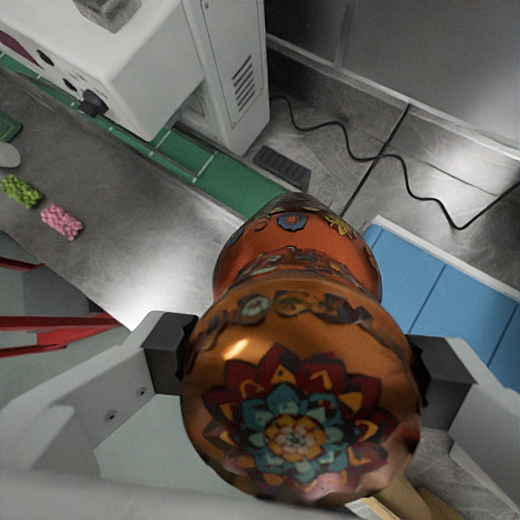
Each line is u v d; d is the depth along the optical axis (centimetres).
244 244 10.8
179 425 127.8
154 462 124.8
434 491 45.9
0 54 66.1
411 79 49.8
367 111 57.9
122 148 59.5
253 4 40.2
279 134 64.8
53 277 123.5
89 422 6.0
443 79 46.9
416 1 40.7
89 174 65.5
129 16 29.1
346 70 55.6
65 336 126.7
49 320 89.4
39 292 122.2
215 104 45.2
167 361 6.9
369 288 10.4
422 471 46.6
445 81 47.0
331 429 5.4
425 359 6.6
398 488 36.9
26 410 5.1
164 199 62.5
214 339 5.5
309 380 5.2
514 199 55.8
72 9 30.1
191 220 60.8
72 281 59.0
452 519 38.8
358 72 54.4
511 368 41.6
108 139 60.2
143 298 57.1
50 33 29.5
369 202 59.1
